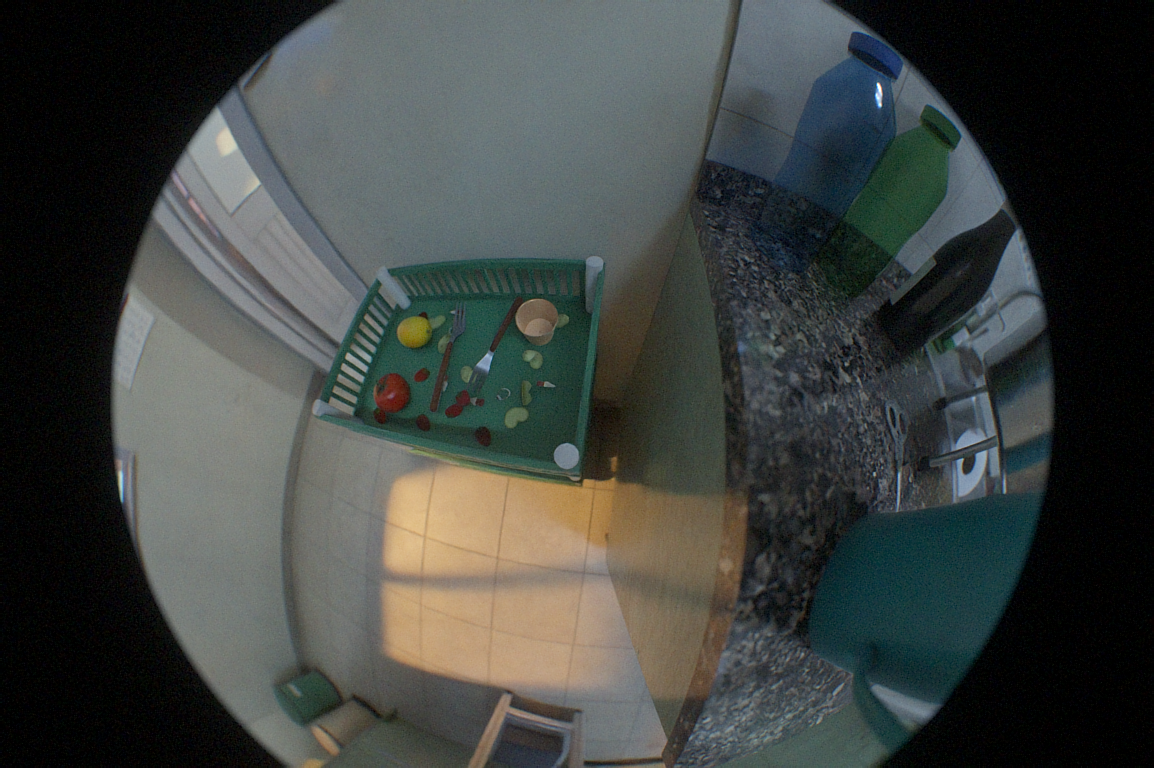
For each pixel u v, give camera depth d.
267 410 0.742
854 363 0.165
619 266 0.404
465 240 0.367
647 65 0.108
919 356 0.175
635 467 0.525
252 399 0.636
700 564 0.170
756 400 0.153
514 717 0.502
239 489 0.505
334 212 0.255
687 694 0.105
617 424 1.054
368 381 0.407
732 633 0.103
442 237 0.357
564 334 0.436
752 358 0.164
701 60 0.087
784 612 0.104
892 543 0.066
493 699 0.623
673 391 0.326
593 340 0.317
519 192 0.284
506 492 0.967
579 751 0.363
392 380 0.359
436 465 0.997
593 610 0.807
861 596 0.065
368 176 0.215
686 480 0.240
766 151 0.160
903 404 0.150
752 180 0.200
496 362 0.419
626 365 0.731
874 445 0.138
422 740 0.375
